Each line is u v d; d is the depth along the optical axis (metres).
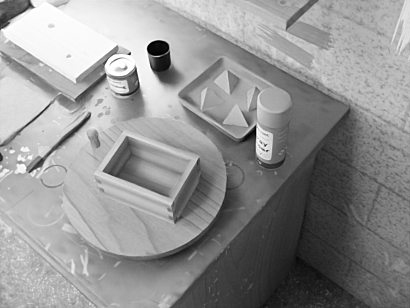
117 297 1.064
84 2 1.580
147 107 1.340
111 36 1.492
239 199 1.180
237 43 1.449
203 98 1.316
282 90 1.093
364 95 1.258
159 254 1.068
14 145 1.290
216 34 1.479
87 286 1.080
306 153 1.242
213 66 1.379
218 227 1.144
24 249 2.115
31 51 1.403
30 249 2.114
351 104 1.307
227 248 1.133
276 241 1.624
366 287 1.849
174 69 1.410
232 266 1.404
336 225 1.717
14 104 1.359
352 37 1.167
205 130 1.292
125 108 1.341
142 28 1.505
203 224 1.098
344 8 1.129
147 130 1.242
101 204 1.135
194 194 1.139
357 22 1.131
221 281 1.397
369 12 1.093
